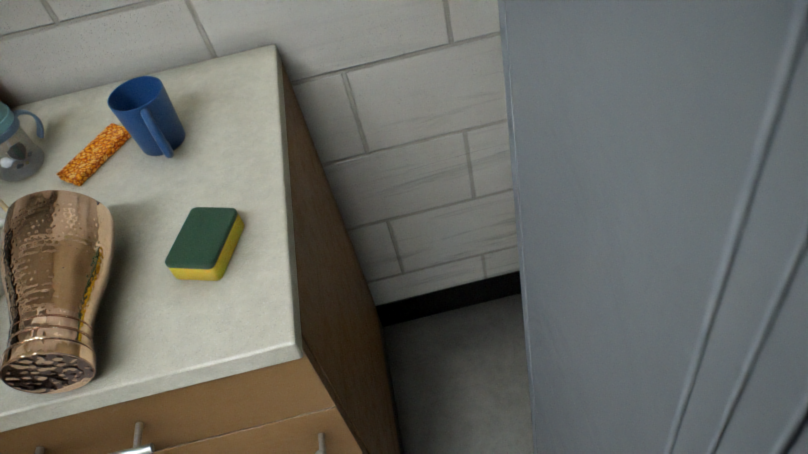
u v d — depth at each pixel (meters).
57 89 1.129
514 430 1.585
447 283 1.738
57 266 0.735
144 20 1.068
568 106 0.310
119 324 0.795
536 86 0.367
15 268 0.731
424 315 1.820
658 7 0.188
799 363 0.159
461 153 1.409
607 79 0.246
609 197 0.281
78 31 1.061
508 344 1.734
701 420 0.236
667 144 0.206
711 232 0.190
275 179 0.917
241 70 1.099
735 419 0.205
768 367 0.175
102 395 0.746
